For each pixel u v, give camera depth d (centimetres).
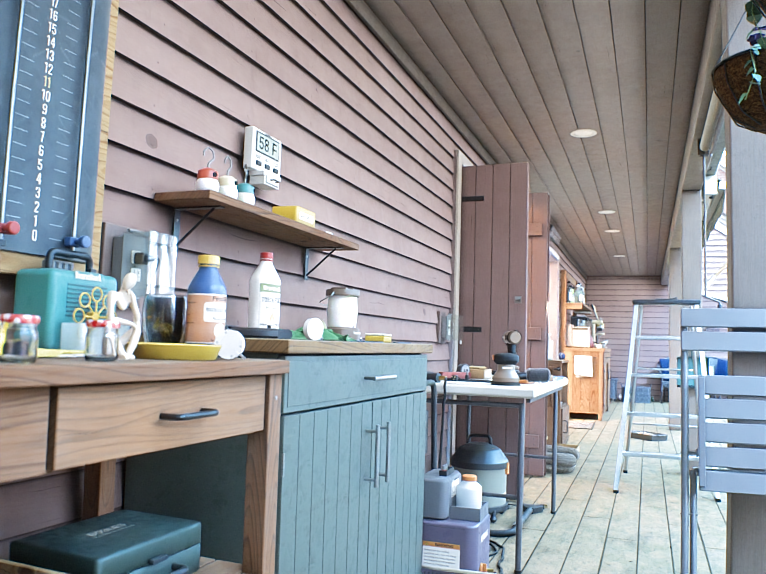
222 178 178.5
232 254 200.0
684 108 399.5
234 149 200.6
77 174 137.3
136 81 162.6
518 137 468.9
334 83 265.5
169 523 125.4
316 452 158.5
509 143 483.6
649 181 576.3
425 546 236.9
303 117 241.5
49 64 131.9
